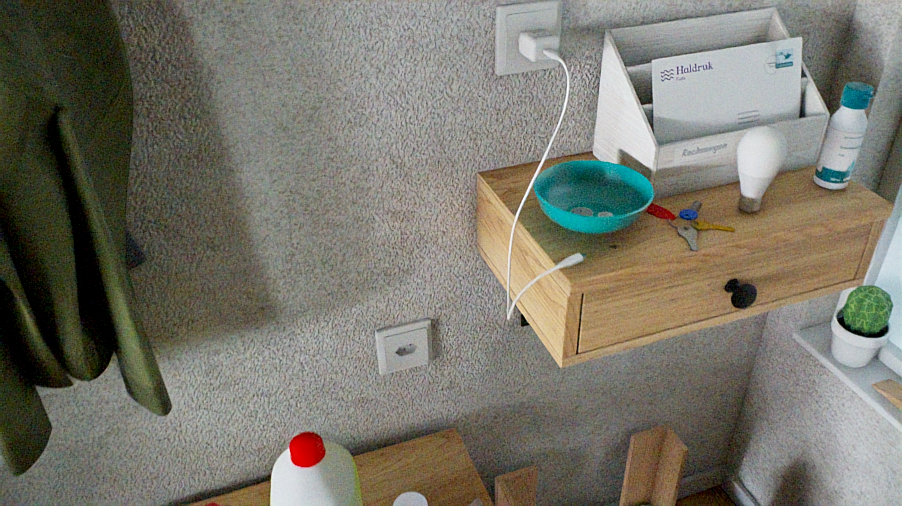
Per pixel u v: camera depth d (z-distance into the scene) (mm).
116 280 763
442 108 955
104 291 796
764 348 1467
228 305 1000
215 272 967
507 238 962
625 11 973
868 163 1180
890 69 1086
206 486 1162
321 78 878
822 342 1326
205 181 896
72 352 796
